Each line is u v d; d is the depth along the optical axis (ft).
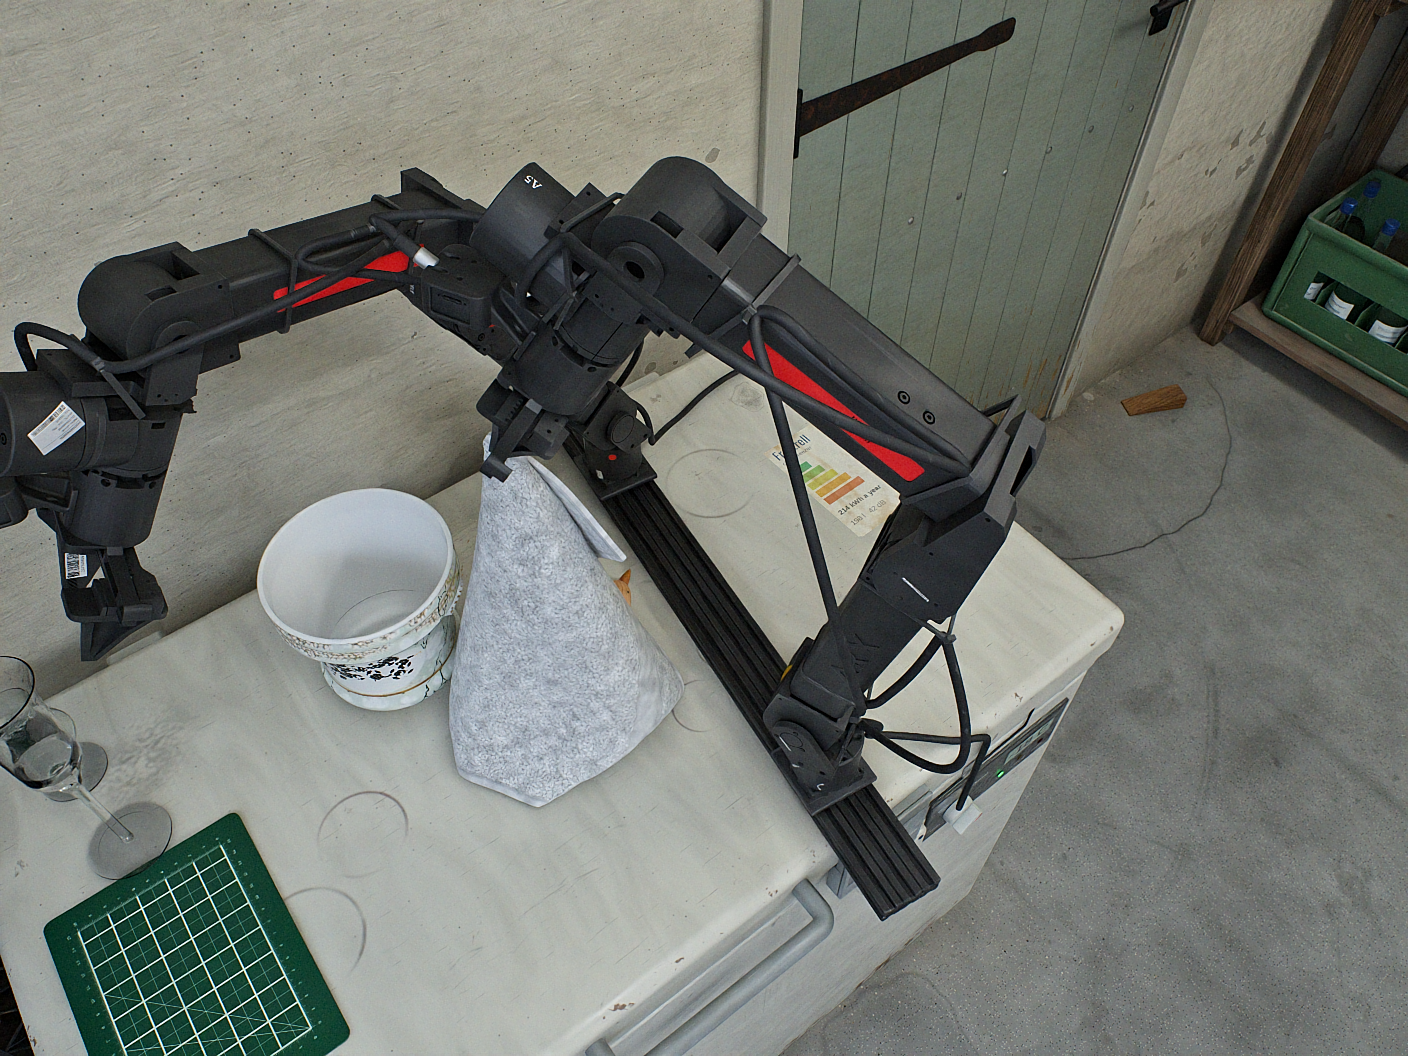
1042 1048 5.372
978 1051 5.367
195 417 3.516
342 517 3.269
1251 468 7.761
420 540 3.303
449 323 2.751
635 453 3.779
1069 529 7.428
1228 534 7.387
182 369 2.176
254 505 3.906
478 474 4.013
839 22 4.171
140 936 2.949
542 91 3.542
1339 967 5.596
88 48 2.650
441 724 3.362
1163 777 6.275
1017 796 4.693
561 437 2.367
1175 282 7.974
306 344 3.602
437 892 3.032
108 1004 2.838
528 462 2.611
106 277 2.128
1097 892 5.859
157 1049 2.769
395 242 2.179
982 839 4.851
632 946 2.935
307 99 3.073
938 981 5.579
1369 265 7.413
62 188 2.821
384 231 2.175
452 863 3.084
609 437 3.535
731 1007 2.904
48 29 2.572
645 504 3.822
